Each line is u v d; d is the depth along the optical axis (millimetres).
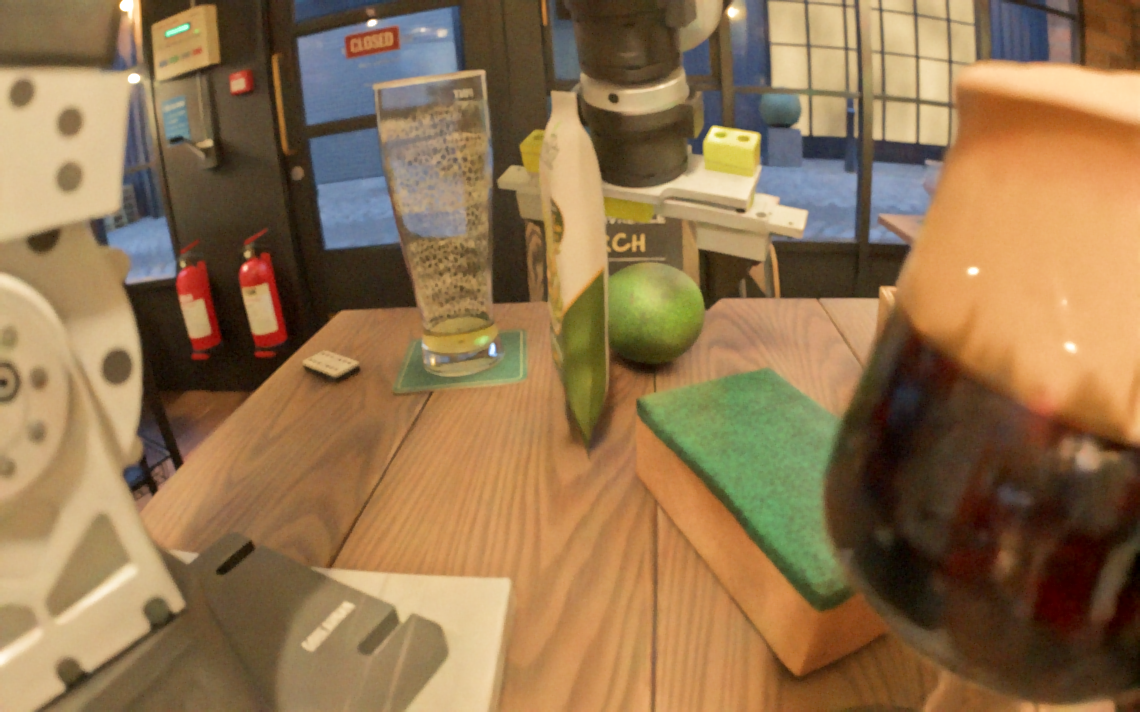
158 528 303
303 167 2296
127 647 118
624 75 305
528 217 424
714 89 2004
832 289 2259
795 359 438
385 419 404
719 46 1927
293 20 2041
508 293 2440
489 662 207
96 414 112
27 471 91
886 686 192
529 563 277
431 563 280
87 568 127
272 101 2159
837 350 446
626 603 251
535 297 1914
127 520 115
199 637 137
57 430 97
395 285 2478
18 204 83
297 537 298
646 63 300
